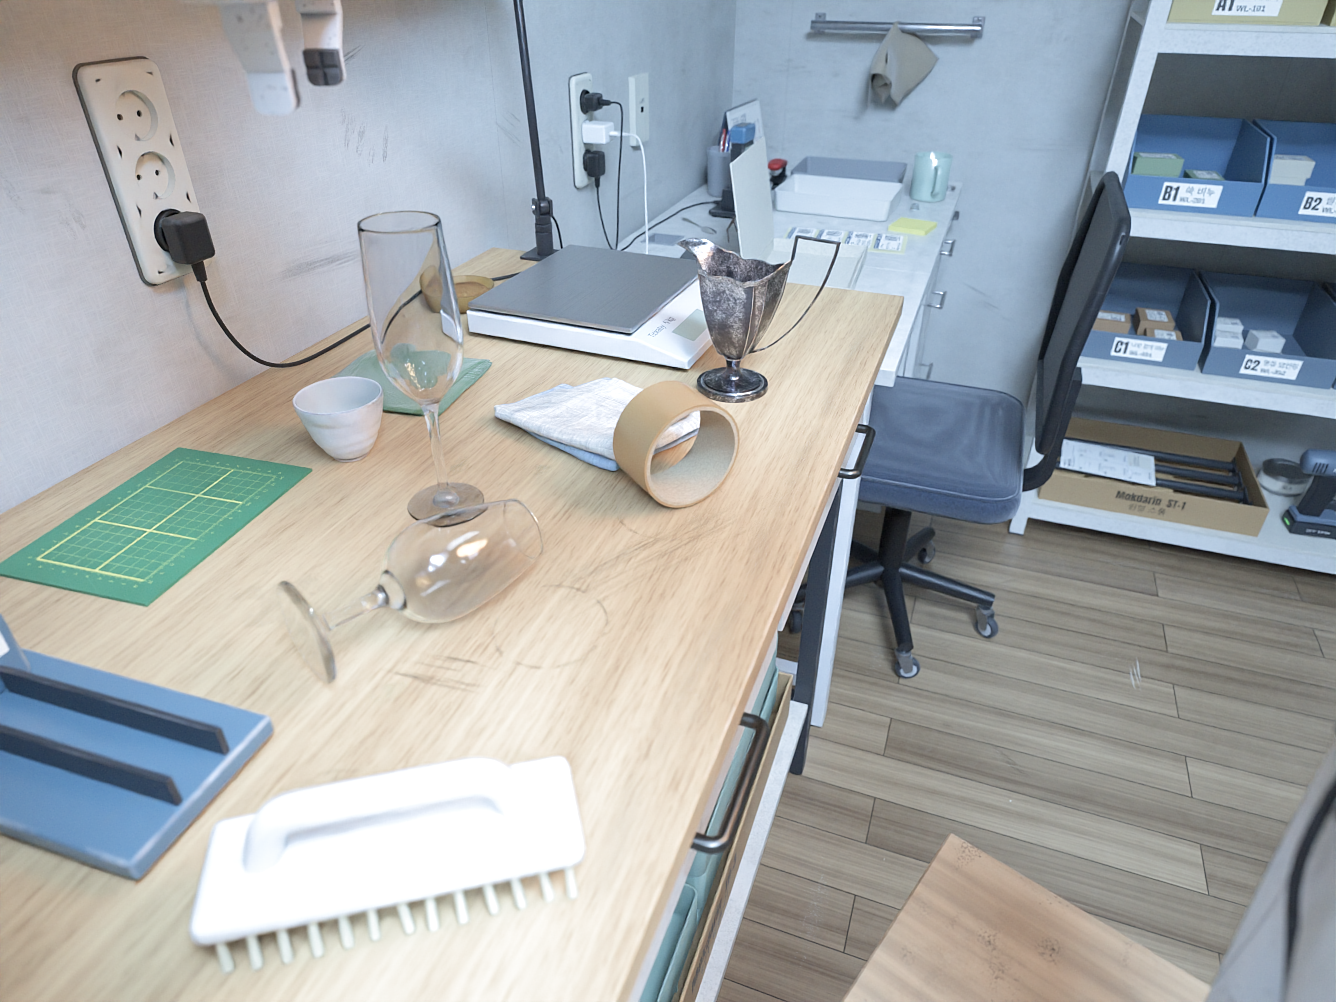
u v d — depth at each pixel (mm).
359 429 690
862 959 1218
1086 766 1504
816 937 1245
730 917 1082
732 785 1083
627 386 805
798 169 2058
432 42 1045
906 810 1428
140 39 701
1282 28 1445
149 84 705
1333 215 1581
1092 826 1402
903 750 1534
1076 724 1585
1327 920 211
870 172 2096
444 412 793
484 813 381
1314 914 225
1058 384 1273
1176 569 1980
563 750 460
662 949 998
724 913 1087
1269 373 1748
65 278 681
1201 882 1318
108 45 677
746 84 2163
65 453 709
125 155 698
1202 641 1775
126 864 384
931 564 1996
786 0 2036
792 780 1479
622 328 865
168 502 660
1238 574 1964
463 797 363
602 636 536
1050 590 1915
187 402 812
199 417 785
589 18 1404
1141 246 2035
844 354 906
